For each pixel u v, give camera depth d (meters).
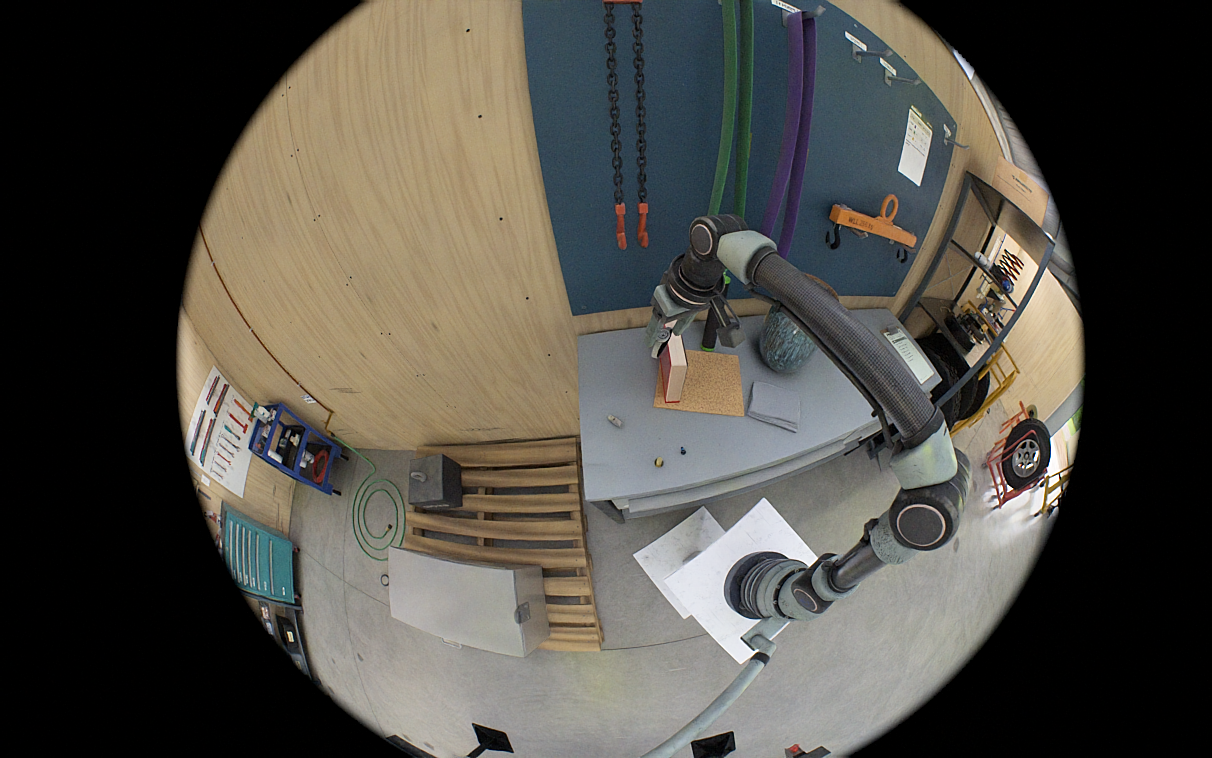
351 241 0.376
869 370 0.120
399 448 1.377
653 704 0.458
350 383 0.780
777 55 0.205
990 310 1.128
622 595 0.933
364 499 1.089
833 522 1.037
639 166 0.402
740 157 0.398
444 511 1.166
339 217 0.307
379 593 0.653
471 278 0.596
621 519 0.982
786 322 0.557
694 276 0.262
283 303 0.347
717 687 0.501
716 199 0.467
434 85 0.194
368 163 0.255
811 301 0.151
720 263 0.250
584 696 0.495
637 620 0.837
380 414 1.013
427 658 0.447
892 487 1.061
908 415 0.095
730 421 0.600
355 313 0.544
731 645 0.310
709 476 0.516
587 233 0.557
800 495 1.191
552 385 1.022
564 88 0.286
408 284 0.547
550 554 0.962
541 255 0.594
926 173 0.325
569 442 1.352
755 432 0.575
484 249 0.543
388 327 0.632
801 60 0.174
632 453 0.561
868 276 0.744
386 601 0.634
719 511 1.201
